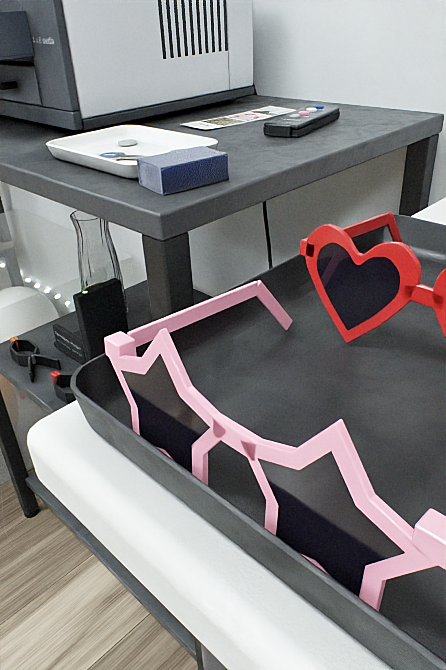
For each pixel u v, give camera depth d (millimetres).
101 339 876
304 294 401
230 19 718
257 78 859
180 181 434
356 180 808
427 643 185
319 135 590
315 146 549
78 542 1112
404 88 704
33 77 633
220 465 259
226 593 208
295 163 498
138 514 241
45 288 1788
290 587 208
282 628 194
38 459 290
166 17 649
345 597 173
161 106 687
